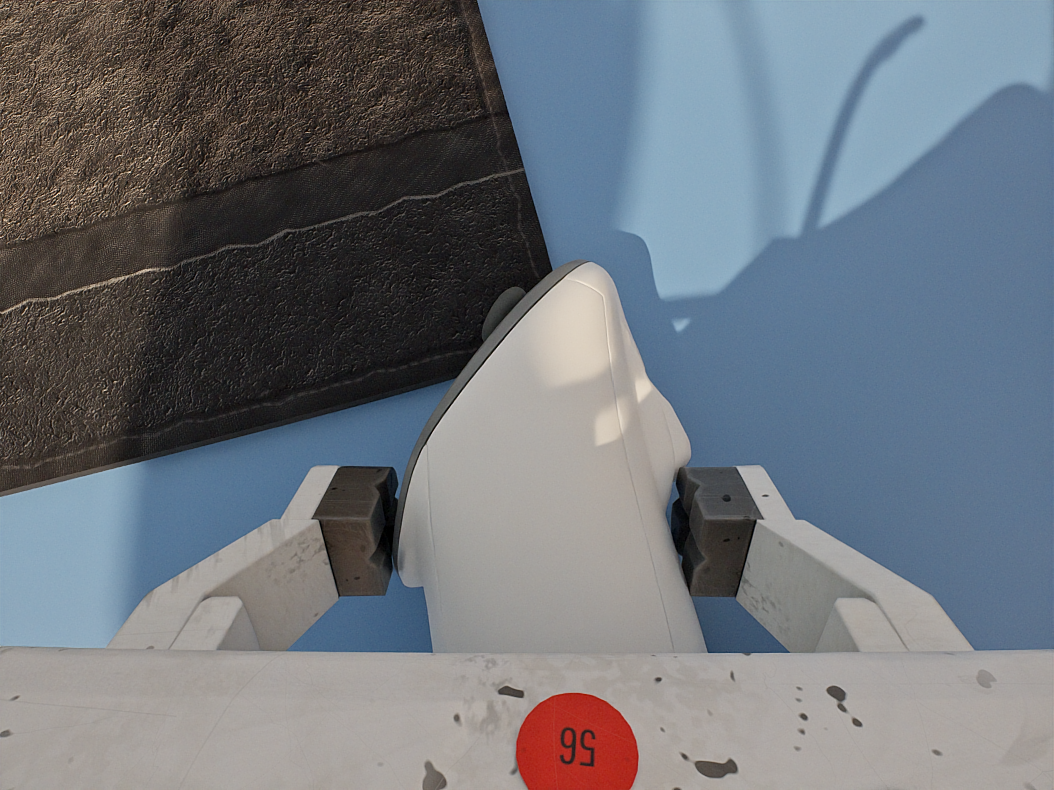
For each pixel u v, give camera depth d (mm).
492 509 89
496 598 86
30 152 153
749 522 87
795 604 84
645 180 144
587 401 94
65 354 138
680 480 102
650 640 85
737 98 147
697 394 130
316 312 136
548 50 155
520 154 143
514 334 96
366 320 135
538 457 90
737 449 127
